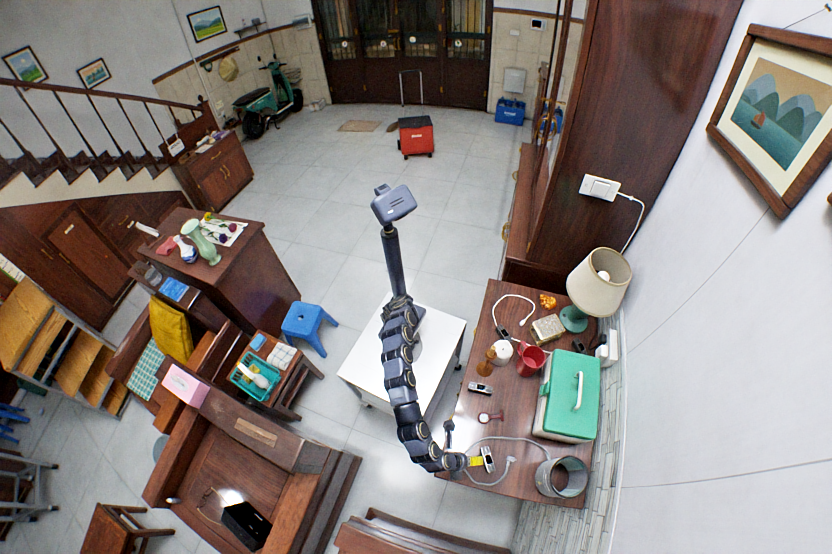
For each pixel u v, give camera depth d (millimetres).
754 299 313
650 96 532
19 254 1127
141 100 1860
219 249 1343
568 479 727
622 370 756
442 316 1290
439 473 784
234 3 2889
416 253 2307
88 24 1361
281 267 1696
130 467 1273
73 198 1510
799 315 213
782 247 259
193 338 1486
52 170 1264
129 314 2099
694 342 464
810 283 200
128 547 745
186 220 1549
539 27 2774
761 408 244
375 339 1240
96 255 1841
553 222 966
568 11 736
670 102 516
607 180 759
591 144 706
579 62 554
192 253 1258
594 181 779
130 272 1338
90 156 1972
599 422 799
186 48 2594
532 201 1312
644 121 587
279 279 1699
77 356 1302
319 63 4081
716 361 381
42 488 1002
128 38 1833
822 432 138
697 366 434
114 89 1961
